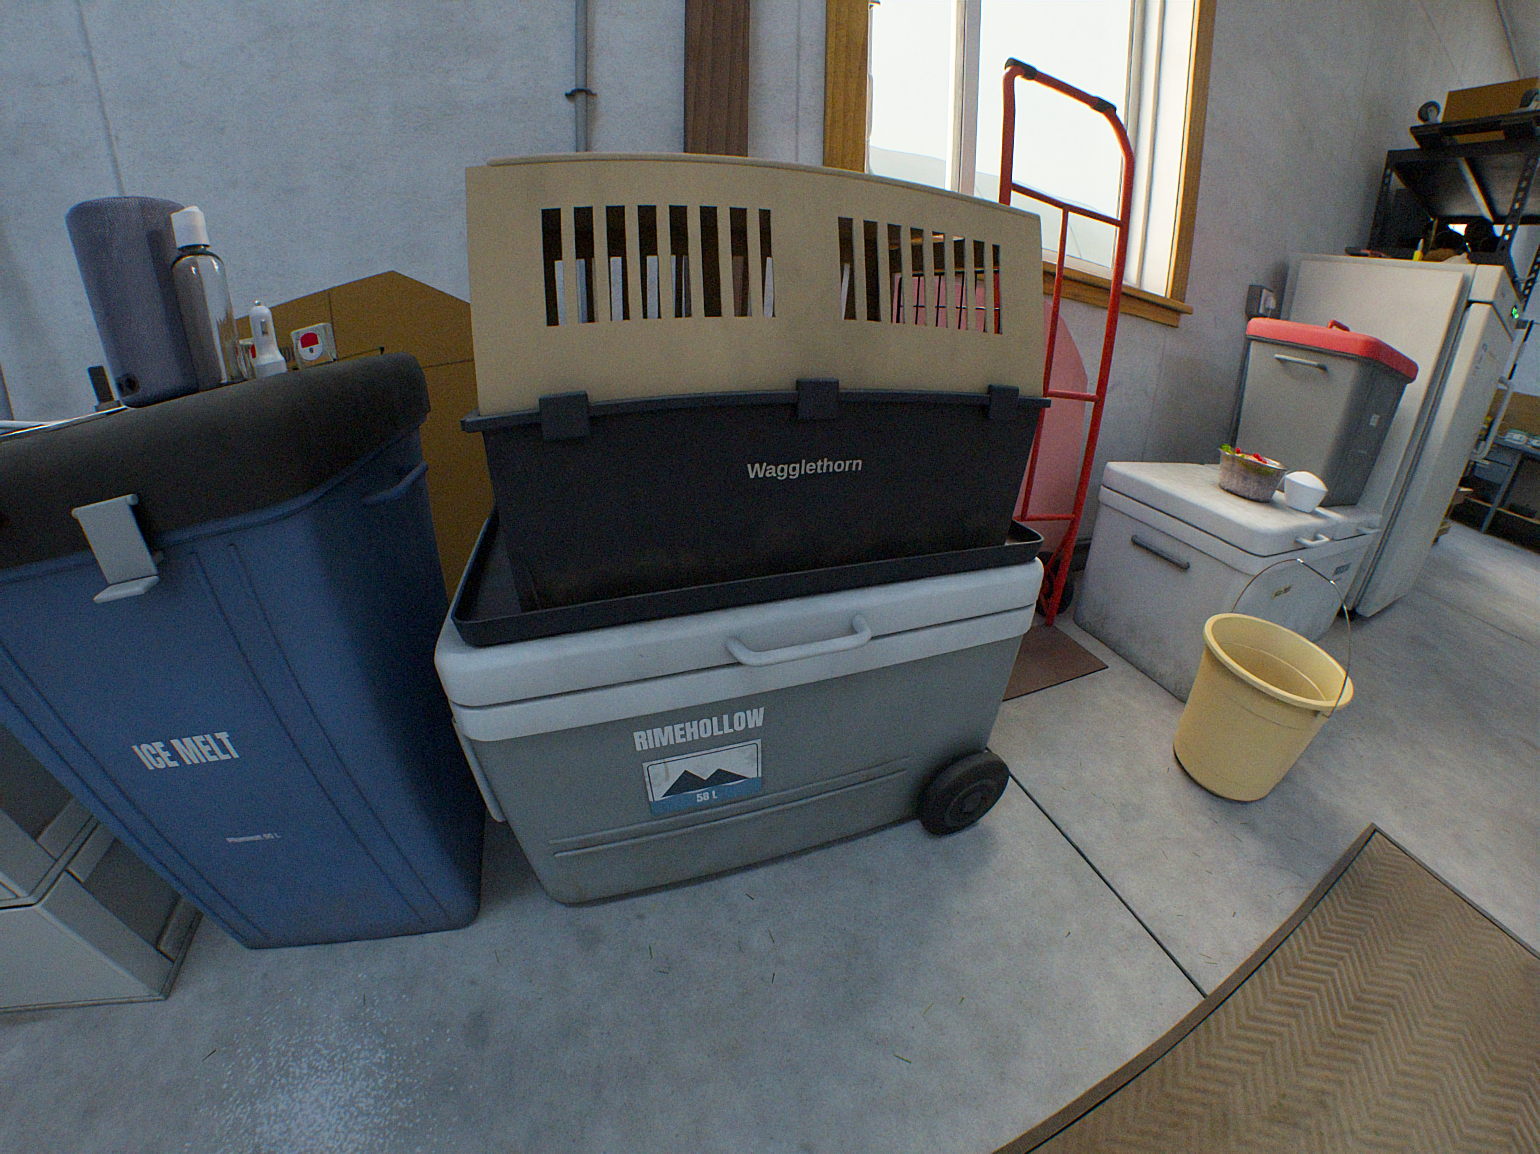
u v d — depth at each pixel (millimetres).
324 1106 369
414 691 547
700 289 379
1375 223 1313
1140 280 1305
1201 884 644
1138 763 881
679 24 651
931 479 530
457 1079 432
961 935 624
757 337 406
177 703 327
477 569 542
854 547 547
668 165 336
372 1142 352
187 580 291
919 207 408
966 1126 417
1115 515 1137
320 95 520
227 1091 348
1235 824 732
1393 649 1206
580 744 511
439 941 577
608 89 680
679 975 579
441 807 570
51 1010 344
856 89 779
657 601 479
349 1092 389
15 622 235
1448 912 491
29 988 322
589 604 456
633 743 532
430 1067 436
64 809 351
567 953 591
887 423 476
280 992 463
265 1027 421
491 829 751
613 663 475
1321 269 1152
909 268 426
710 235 628
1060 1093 433
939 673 635
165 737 334
